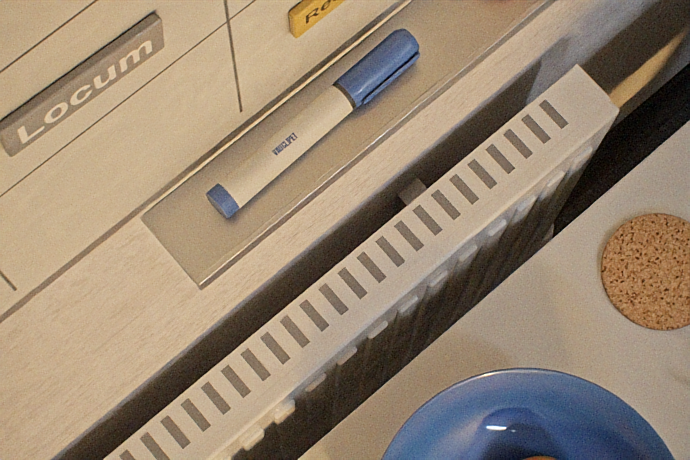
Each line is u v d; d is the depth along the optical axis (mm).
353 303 1067
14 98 487
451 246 1081
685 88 1959
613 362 1109
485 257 1210
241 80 637
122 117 571
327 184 693
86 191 608
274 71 659
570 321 1118
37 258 631
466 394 1030
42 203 583
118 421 1102
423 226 1086
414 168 1142
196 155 675
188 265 681
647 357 1111
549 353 1110
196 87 603
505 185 1097
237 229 686
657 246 1131
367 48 716
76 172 582
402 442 1014
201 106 626
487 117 1191
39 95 496
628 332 1116
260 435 1084
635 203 1148
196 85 601
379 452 1084
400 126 705
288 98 760
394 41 698
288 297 1194
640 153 1937
